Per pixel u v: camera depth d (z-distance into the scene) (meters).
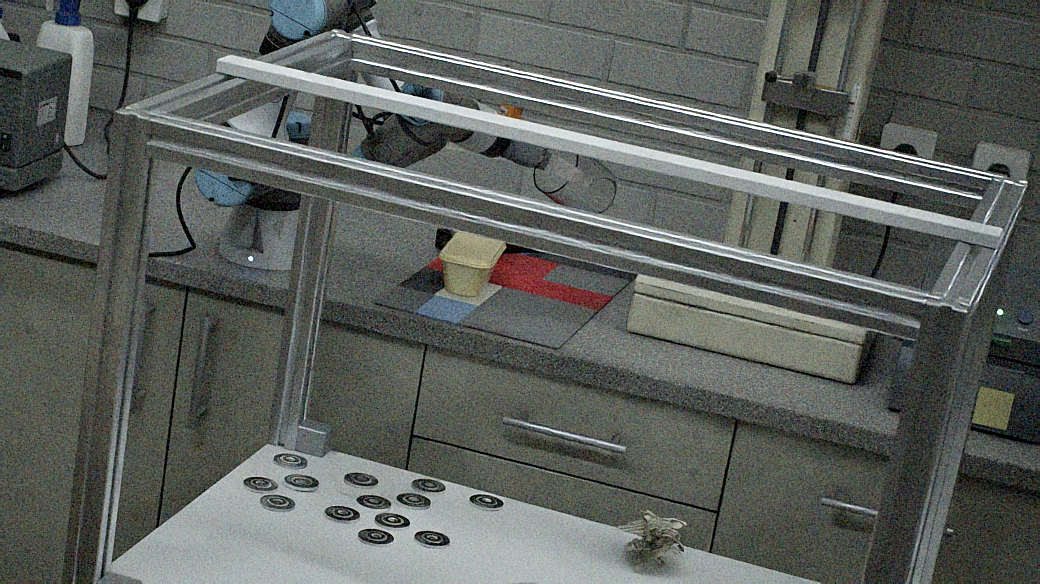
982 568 3.017
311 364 3.102
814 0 3.218
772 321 3.161
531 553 2.909
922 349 2.196
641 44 3.652
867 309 2.214
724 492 3.095
